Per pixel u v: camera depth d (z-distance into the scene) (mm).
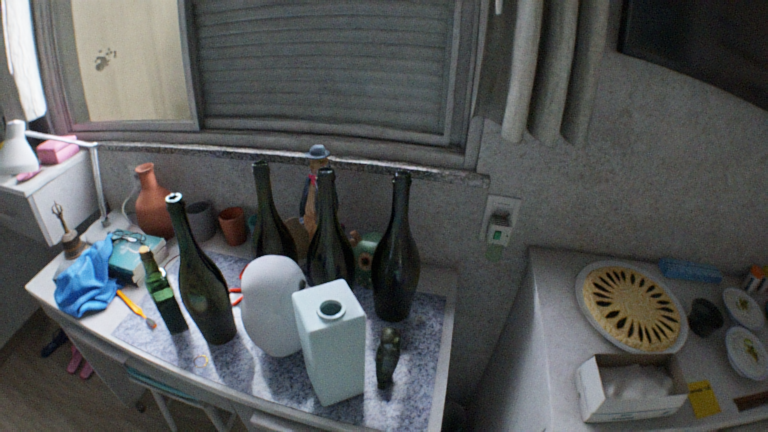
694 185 585
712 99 478
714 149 528
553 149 647
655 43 427
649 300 582
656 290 604
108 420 1067
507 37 493
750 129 468
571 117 497
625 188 643
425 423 518
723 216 591
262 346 554
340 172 791
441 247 837
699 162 555
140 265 745
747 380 385
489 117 582
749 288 572
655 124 553
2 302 1156
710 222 611
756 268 558
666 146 567
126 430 1053
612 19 479
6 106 721
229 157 811
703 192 584
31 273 1367
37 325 1386
